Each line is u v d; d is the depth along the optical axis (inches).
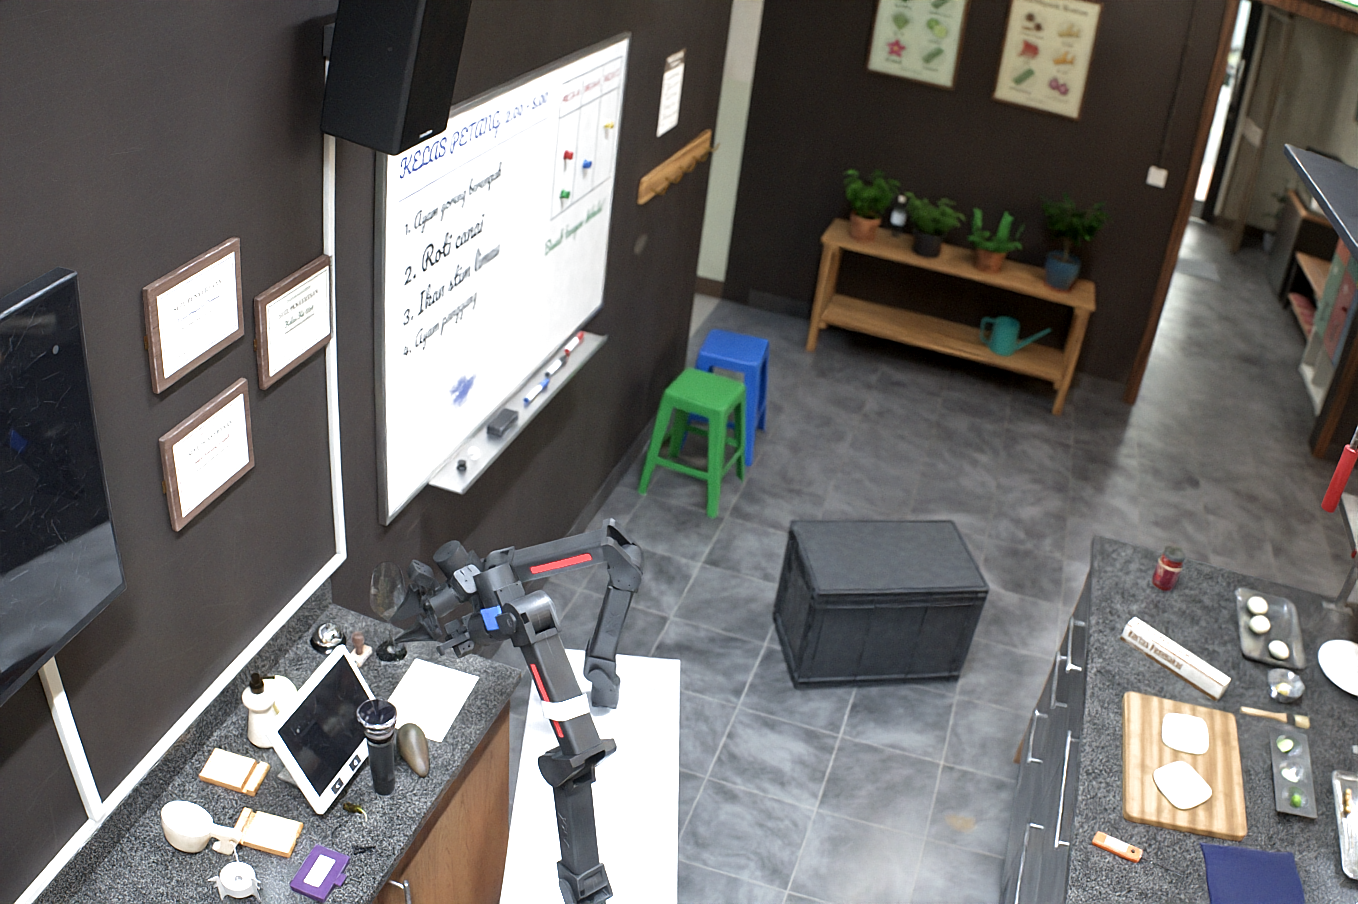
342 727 82.11
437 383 112.01
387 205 92.99
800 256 245.58
